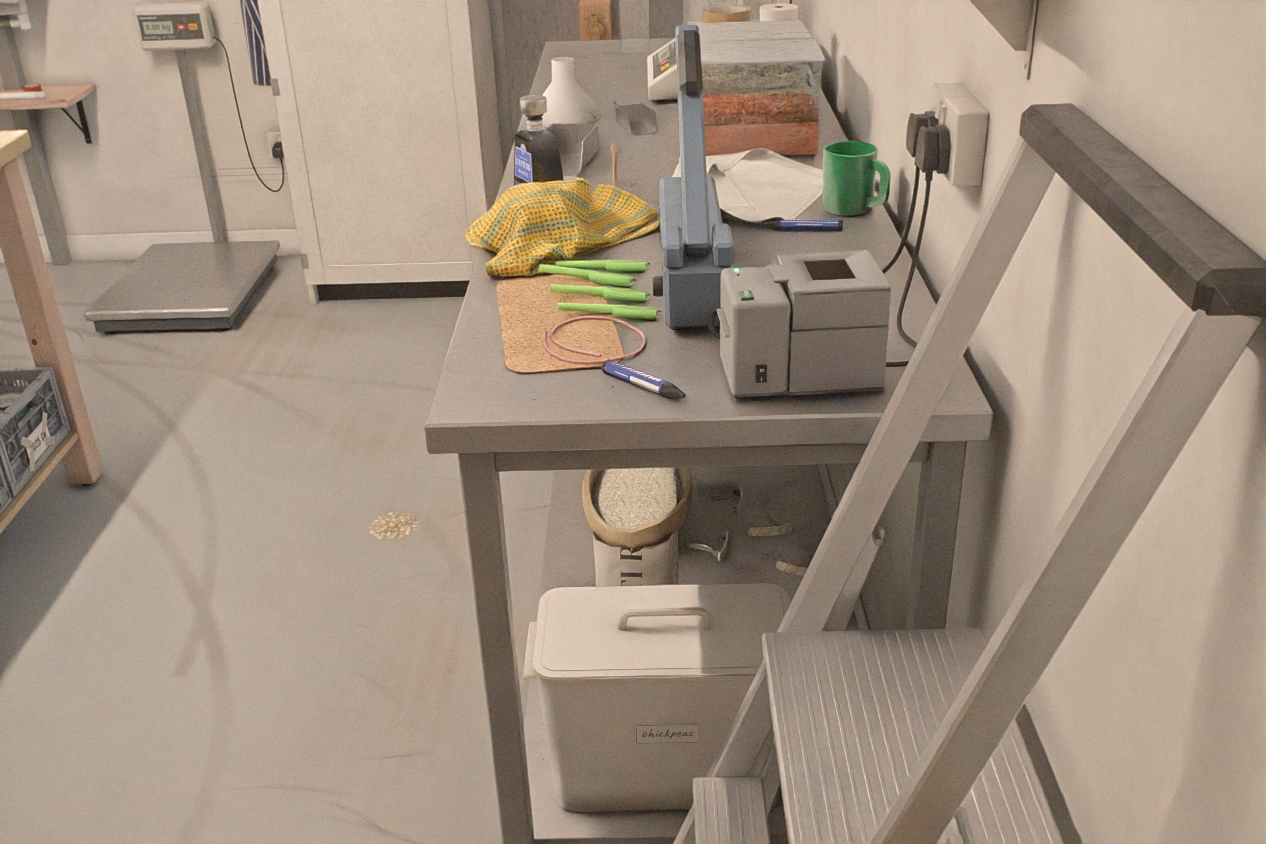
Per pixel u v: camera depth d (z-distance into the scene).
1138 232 0.847
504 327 1.551
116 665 2.404
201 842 2.002
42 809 2.077
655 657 1.651
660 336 1.520
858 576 1.374
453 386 1.418
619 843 1.730
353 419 3.268
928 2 1.685
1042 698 1.254
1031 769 1.186
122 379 3.529
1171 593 0.932
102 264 4.355
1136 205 0.865
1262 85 0.775
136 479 3.031
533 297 1.633
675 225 1.525
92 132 4.179
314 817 2.041
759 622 1.709
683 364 1.448
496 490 1.405
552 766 1.736
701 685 1.633
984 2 1.222
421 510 2.862
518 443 1.348
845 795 1.166
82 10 3.986
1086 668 1.122
